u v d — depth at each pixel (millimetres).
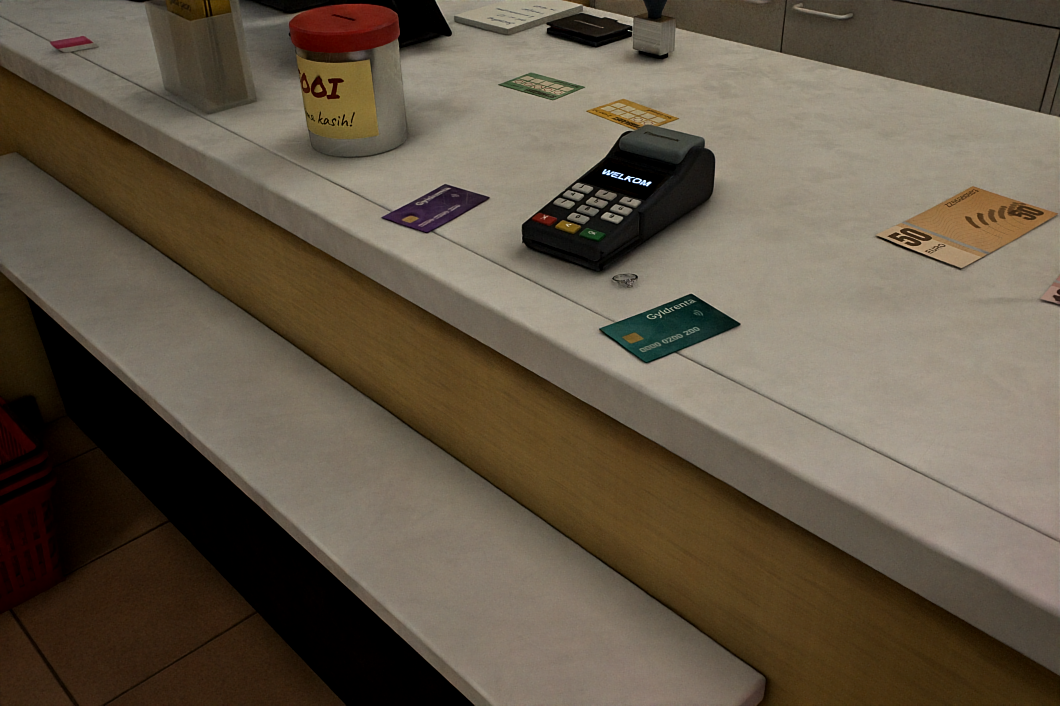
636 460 759
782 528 671
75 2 1568
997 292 764
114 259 1327
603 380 703
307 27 973
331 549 867
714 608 759
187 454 1668
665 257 827
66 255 1340
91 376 1931
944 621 600
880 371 683
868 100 1110
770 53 1258
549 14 1405
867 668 664
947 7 2094
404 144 1050
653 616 794
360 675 1460
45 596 1778
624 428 754
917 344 709
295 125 1105
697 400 663
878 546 577
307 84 1000
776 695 746
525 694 737
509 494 918
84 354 1904
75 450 2118
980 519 563
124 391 1801
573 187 861
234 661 1644
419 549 863
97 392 1946
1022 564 534
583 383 722
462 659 765
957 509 570
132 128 1167
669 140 880
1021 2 1988
